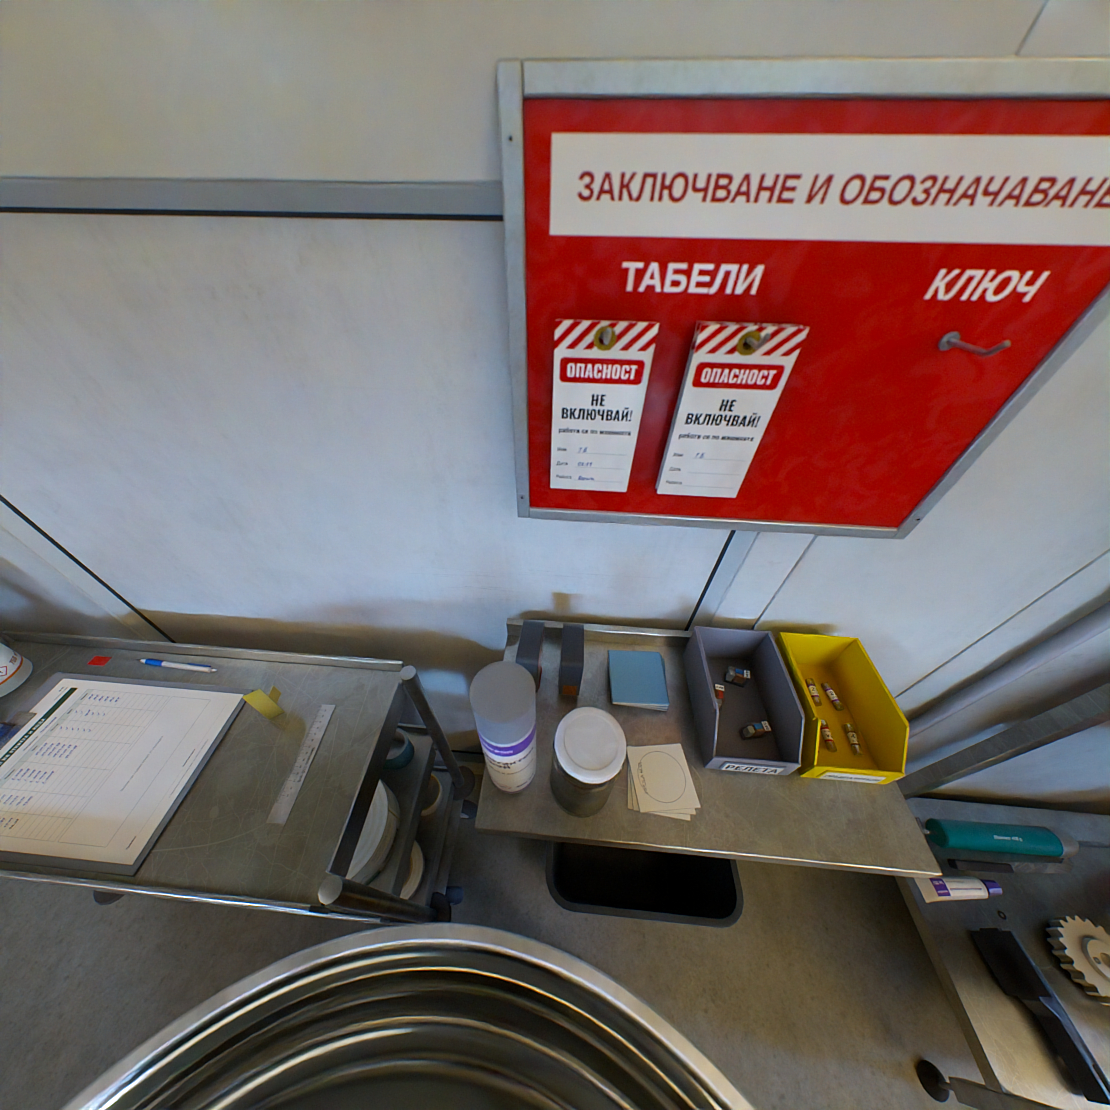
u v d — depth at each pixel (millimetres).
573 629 510
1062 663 569
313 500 495
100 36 227
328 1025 241
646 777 461
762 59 204
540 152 237
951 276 262
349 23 217
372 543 542
